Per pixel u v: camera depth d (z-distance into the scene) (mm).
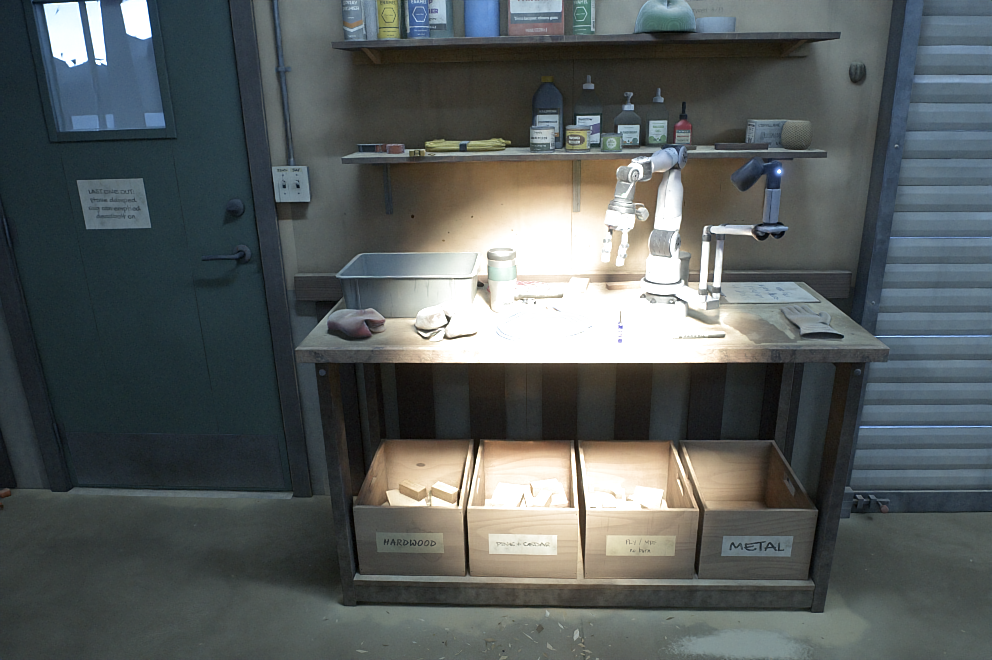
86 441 2698
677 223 1906
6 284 2476
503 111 2218
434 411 2575
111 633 2025
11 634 2018
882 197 2158
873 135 2183
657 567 2056
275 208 2341
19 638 2003
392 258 2239
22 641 1992
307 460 2656
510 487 2401
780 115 2179
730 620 2037
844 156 2209
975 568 2213
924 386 2374
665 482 2424
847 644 1932
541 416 2560
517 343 1812
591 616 2069
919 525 2442
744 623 2024
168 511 2625
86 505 2668
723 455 2379
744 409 2512
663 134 2133
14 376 2618
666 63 2147
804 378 2462
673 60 2143
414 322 1989
